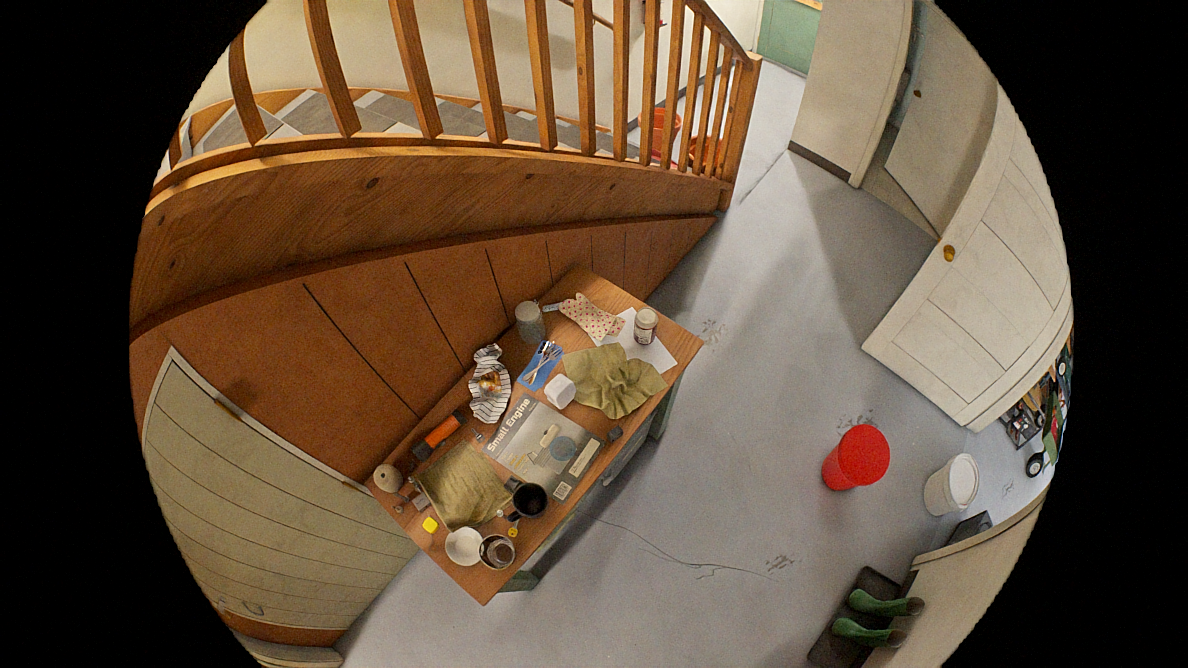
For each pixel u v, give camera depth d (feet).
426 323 3.523
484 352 4.355
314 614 3.942
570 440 4.005
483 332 4.319
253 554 2.643
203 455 1.908
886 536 5.621
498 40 5.805
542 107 3.311
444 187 3.081
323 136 2.025
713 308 7.866
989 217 3.818
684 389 7.099
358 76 4.342
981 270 4.415
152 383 1.300
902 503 5.872
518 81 6.761
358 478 3.722
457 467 3.868
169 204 1.050
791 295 8.002
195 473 1.838
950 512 5.616
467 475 3.832
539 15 2.577
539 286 4.726
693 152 9.352
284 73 3.320
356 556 4.315
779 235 8.779
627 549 5.860
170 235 1.272
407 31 1.899
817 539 5.753
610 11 7.194
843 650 4.674
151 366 1.273
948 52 5.430
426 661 4.843
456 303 3.722
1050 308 3.329
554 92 7.645
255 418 2.326
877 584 5.198
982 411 5.893
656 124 10.048
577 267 5.010
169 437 1.526
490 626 5.240
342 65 4.013
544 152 3.780
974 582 2.969
